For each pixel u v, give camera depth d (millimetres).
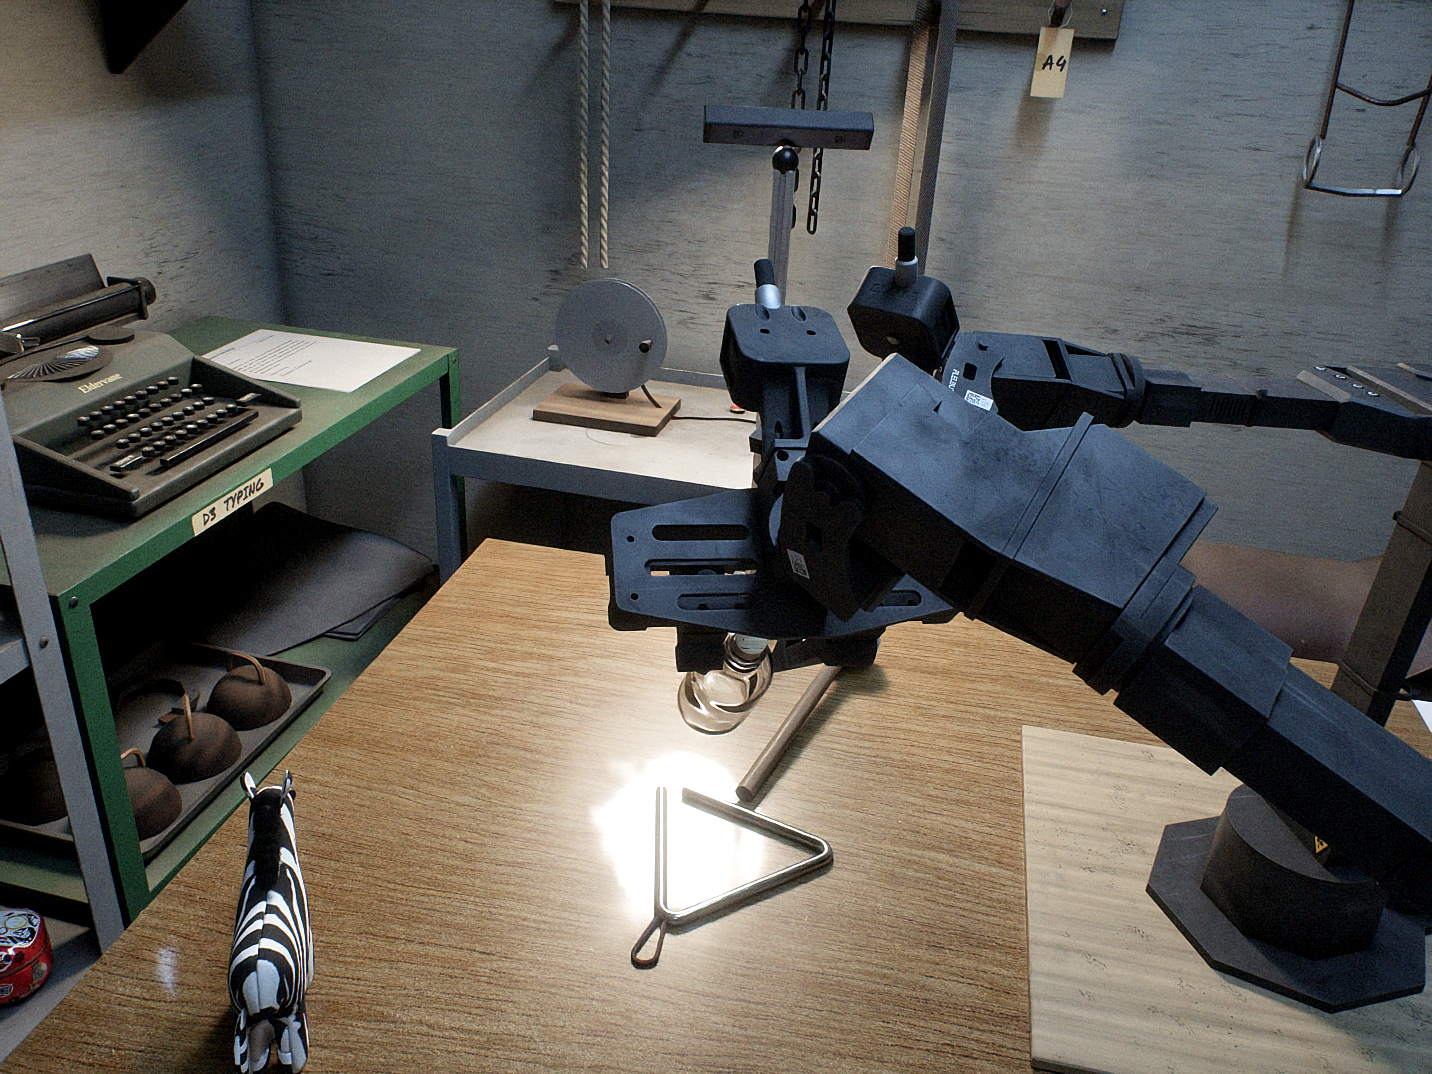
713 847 997
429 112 1957
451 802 1032
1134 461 363
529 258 2022
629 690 1205
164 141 1809
